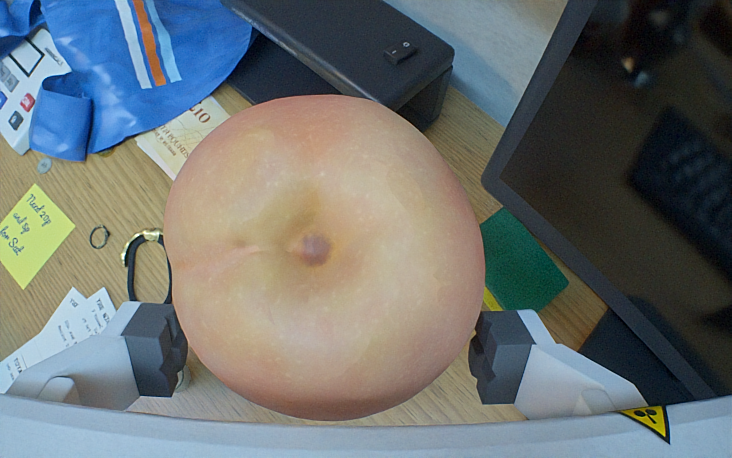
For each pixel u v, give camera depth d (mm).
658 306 213
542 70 180
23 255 381
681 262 180
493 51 362
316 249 94
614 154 177
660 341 230
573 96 174
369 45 320
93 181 403
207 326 88
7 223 394
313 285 87
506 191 265
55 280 373
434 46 317
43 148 371
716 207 146
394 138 91
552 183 225
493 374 102
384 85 307
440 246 83
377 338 80
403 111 398
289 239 92
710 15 102
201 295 88
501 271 333
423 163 91
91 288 369
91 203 396
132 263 367
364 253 84
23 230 390
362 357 81
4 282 375
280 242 90
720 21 100
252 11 339
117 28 383
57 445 57
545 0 283
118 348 97
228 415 331
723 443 54
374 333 80
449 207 89
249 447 60
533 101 197
